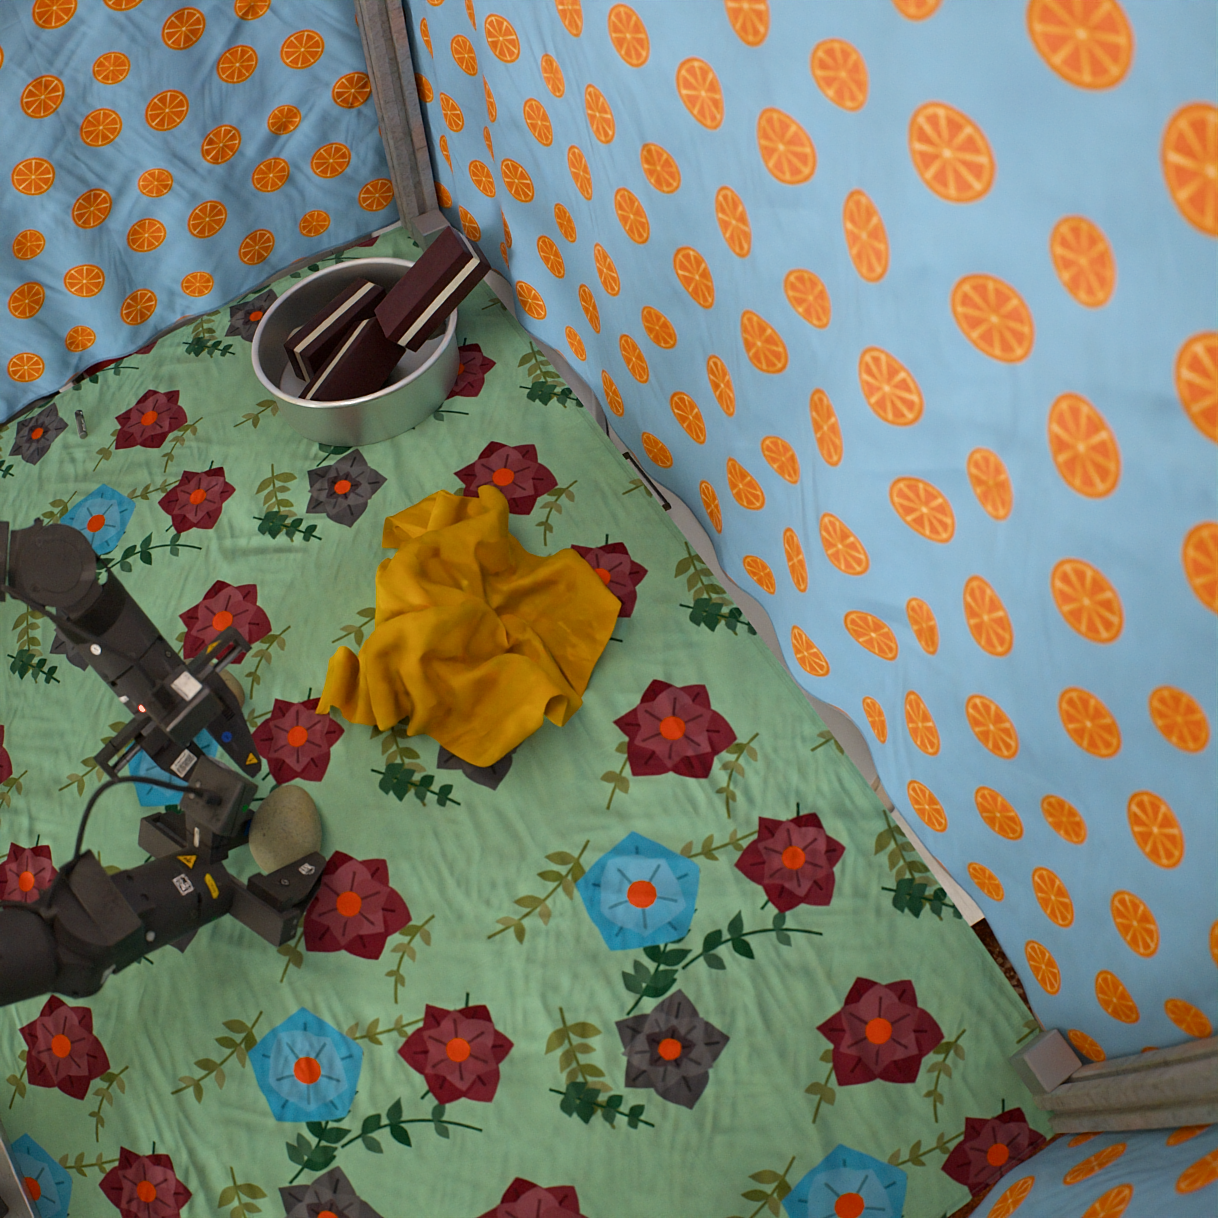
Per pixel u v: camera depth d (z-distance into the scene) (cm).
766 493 74.4
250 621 88.0
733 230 59.1
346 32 89.9
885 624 67.7
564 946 73.2
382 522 92.8
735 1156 64.5
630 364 84.6
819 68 43.0
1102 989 57.0
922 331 46.4
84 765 81.1
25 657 86.7
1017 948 68.6
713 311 67.9
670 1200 63.0
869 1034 68.7
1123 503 39.1
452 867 76.5
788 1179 63.4
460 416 98.9
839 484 61.3
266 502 94.6
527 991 71.4
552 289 94.5
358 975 72.1
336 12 87.2
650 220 67.5
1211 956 44.2
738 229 58.3
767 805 78.3
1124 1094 50.6
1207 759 41.2
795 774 79.5
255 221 103.9
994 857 66.4
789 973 71.5
